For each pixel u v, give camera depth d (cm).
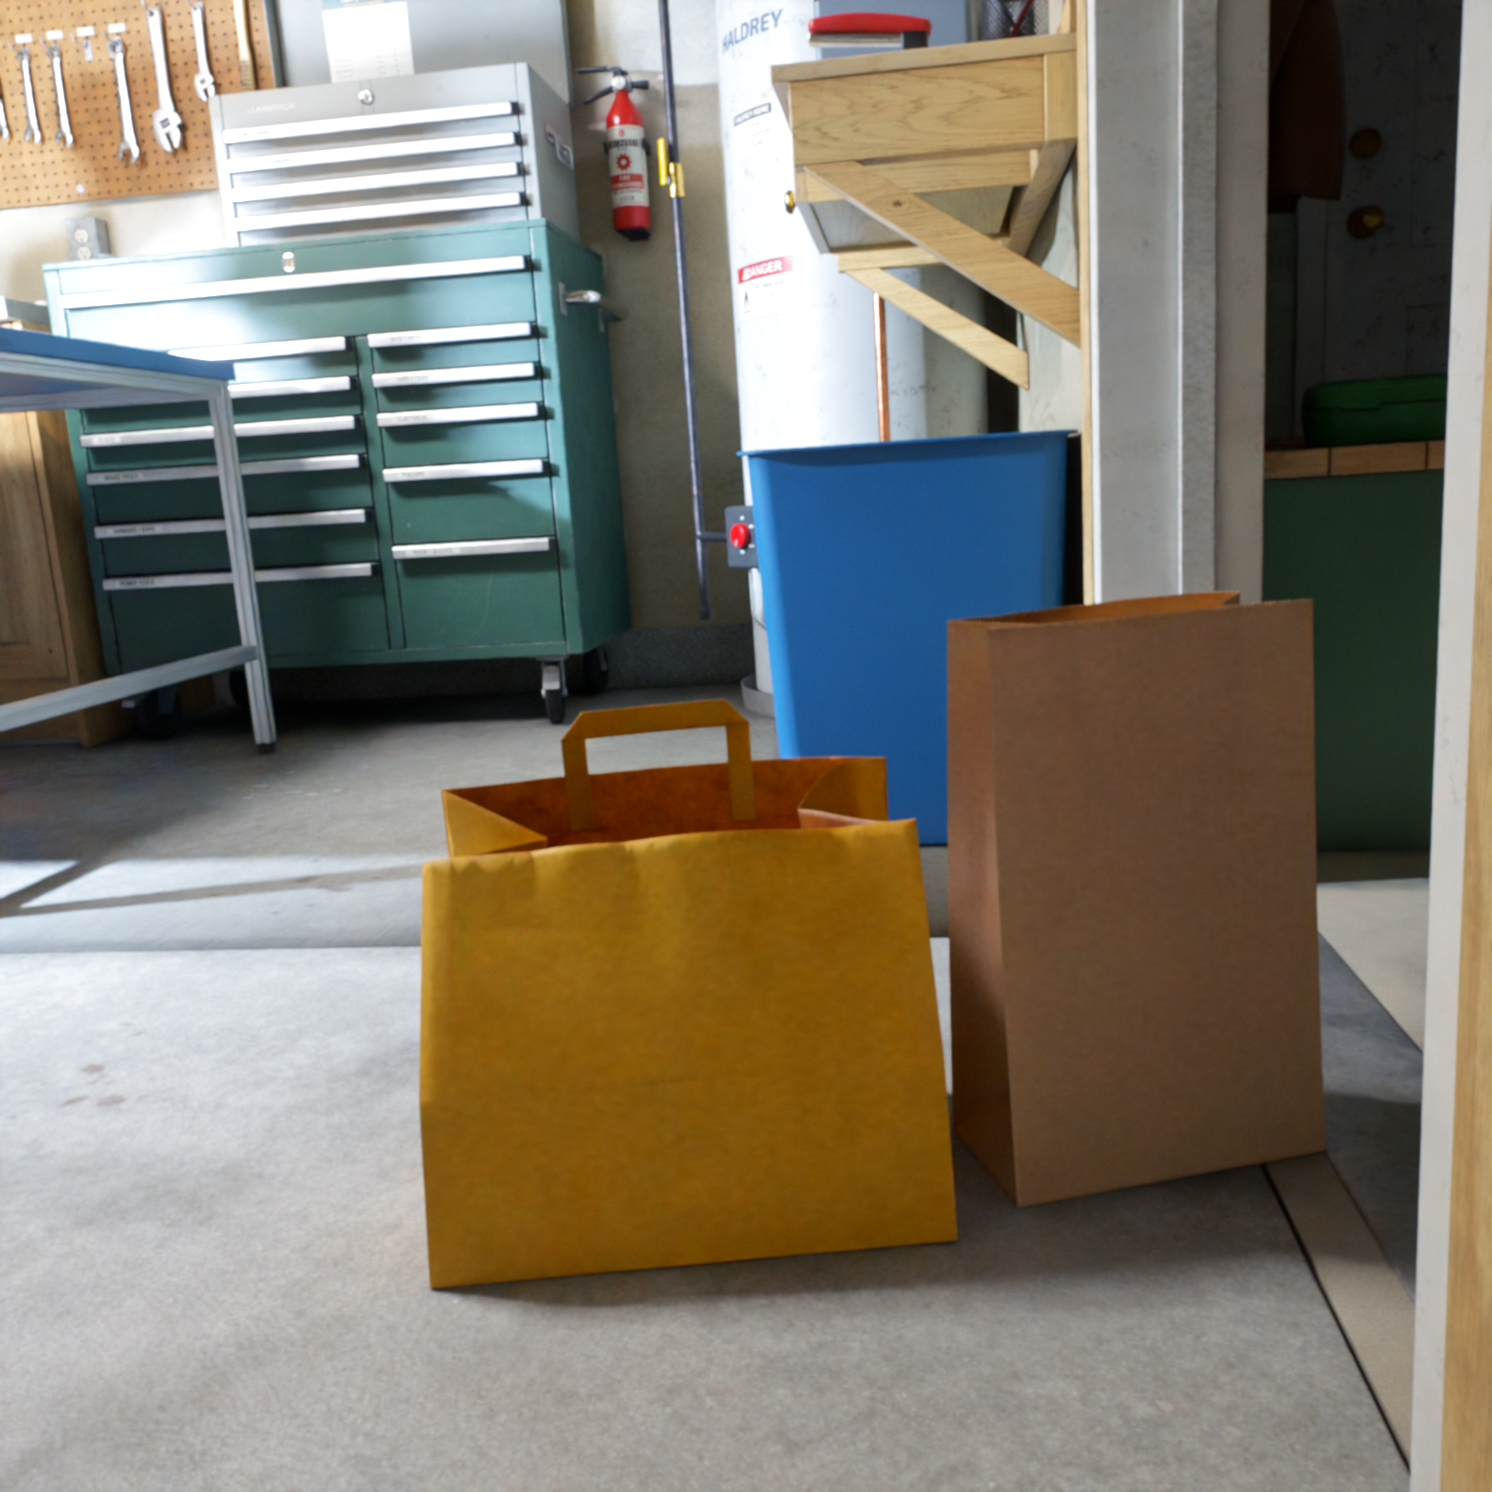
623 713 96.1
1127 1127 85.7
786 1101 81.0
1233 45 129.4
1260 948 86.4
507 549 264.0
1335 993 113.8
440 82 260.8
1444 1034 48.1
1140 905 84.0
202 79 299.8
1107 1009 84.3
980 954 90.0
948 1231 81.5
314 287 261.6
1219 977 86.0
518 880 85.1
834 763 97.7
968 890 89.6
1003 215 194.4
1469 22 42.9
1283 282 284.2
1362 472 145.6
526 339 258.4
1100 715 81.6
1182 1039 85.9
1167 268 134.0
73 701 204.3
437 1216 80.2
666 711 96.6
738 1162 80.9
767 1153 80.9
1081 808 81.9
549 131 270.4
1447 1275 47.7
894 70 148.7
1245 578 139.0
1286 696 84.9
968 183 169.7
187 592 277.5
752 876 84.1
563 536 265.0
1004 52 146.6
